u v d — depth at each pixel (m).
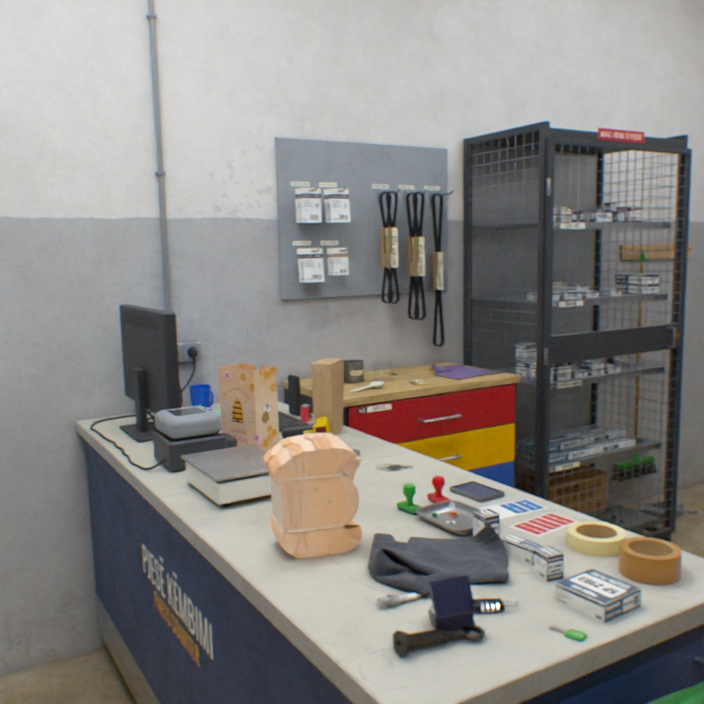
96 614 2.842
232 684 1.547
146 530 2.053
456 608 1.119
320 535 1.448
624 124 4.005
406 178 3.317
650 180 4.162
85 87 2.608
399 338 3.413
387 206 3.178
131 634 2.341
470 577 1.316
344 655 1.091
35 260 2.590
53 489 2.708
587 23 3.784
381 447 2.255
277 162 2.994
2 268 2.539
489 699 1.000
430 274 3.444
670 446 3.691
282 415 2.655
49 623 2.755
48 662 2.770
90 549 2.802
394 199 3.297
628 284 3.630
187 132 2.809
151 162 2.753
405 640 1.070
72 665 2.748
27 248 2.572
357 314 3.284
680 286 3.560
